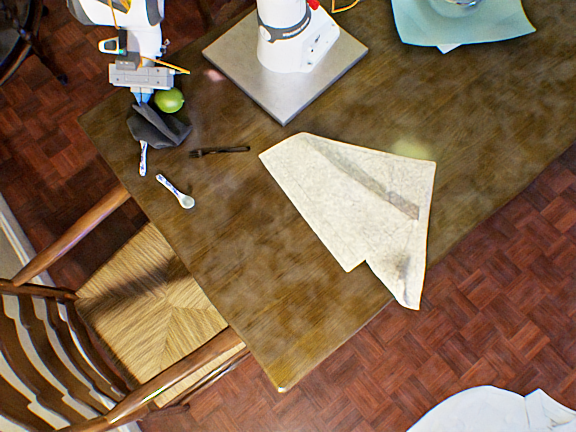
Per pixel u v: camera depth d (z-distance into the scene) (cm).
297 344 97.8
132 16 93.8
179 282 135.1
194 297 133.6
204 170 112.1
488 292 175.1
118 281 135.4
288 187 109.4
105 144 115.5
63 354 151.6
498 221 184.2
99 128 117.1
